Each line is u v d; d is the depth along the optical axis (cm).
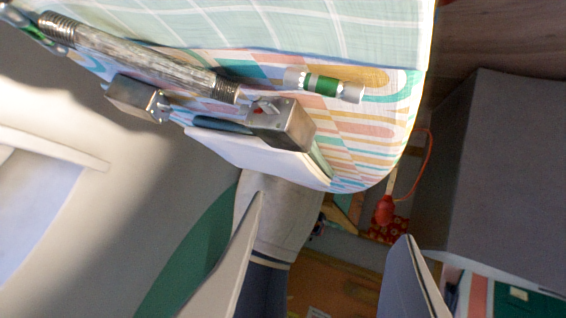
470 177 126.0
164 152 98.7
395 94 19.9
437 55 143.4
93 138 77.3
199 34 20.4
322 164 37.2
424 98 179.3
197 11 18.2
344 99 19.5
